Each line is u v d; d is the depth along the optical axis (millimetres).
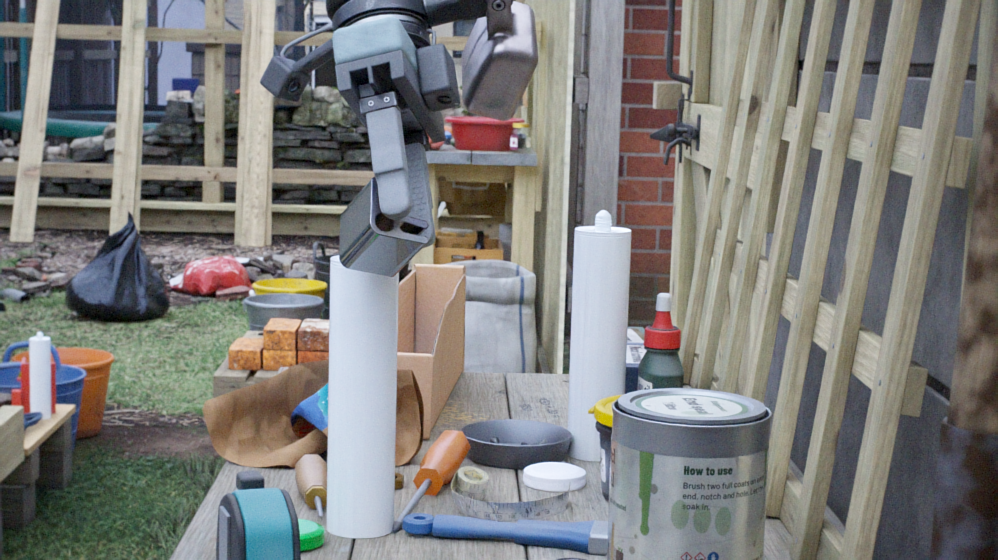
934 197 981
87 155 9909
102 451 4549
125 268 6656
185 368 5704
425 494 1313
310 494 1258
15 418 3684
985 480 749
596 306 1417
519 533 1184
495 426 1483
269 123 9330
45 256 8591
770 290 1377
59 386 4339
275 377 1449
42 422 4061
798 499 1220
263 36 9367
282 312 5812
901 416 1280
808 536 1142
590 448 1435
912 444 1247
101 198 9940
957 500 755
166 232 9817
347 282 1166
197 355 5973
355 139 9897
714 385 1631
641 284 5175
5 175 9897
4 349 5984
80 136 10364
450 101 1128
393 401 1193
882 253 1351
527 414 1615
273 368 5085
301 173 9688
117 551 3670
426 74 1117
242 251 9049
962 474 752
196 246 9212
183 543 1167
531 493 1327
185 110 9905
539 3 6850
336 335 1177
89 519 3881
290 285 6469
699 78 2803
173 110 9897
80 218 9694
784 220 1369
